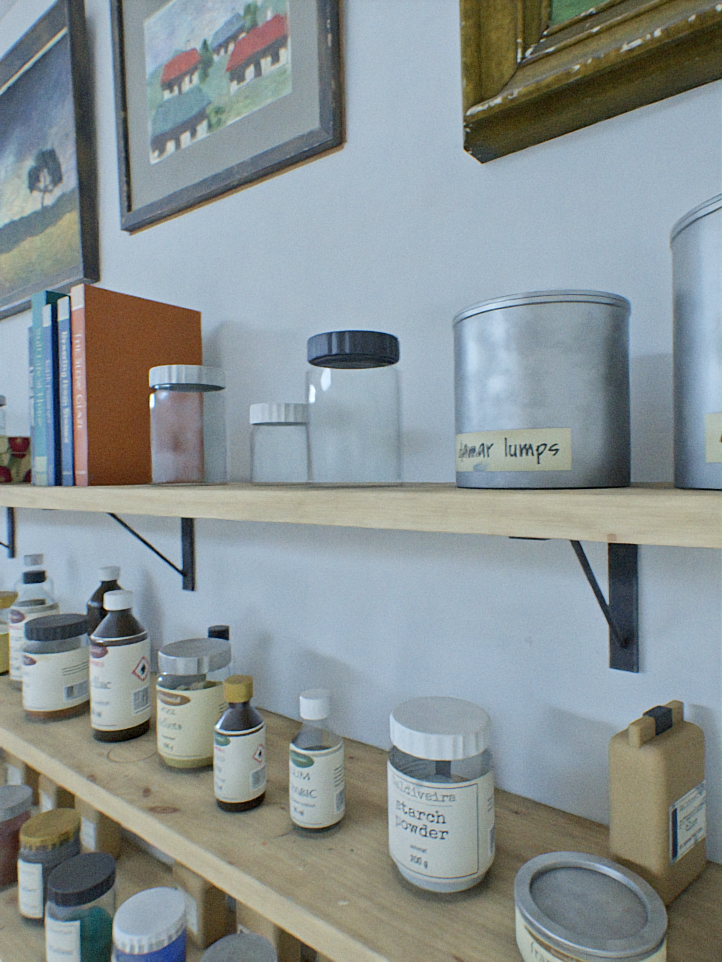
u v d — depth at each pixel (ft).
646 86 1.450
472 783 1.345
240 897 1.456
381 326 2.066
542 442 1.137
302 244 2.286
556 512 0.958
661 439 1.534
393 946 1.222
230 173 2.444
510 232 1.772
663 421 1.531
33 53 3.378
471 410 1.230
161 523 2.888
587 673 1.661
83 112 3.107
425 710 1.478
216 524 2.634
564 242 1.675
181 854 1.601
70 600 3.464
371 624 2.119
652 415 1.546
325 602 2.251
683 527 0.847
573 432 1.132
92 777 1.921
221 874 1.499
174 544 2.827
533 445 1.142
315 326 2.253
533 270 1.731
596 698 1.648
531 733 1.765
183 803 1.762
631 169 1.564
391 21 2.018
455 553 1.907
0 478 2.781
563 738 1.706
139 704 2.201
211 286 2.623
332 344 1.438
